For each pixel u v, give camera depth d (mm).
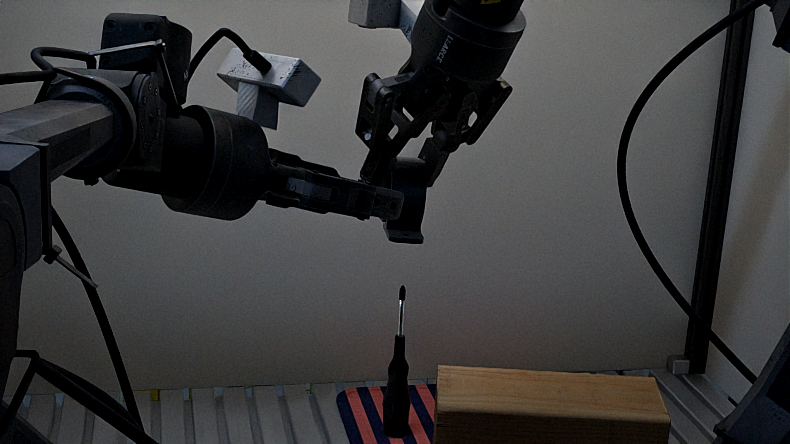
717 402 1250
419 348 1260
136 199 1147
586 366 1309
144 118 671
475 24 798
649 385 1058
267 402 1197
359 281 1222
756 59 1198
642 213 1265
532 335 1283
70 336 1176
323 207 782
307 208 779
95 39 1093
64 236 649
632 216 758
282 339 1224
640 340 1313
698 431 1181
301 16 1125
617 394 1038
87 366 1189
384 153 873
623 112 1224
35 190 460
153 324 1190
